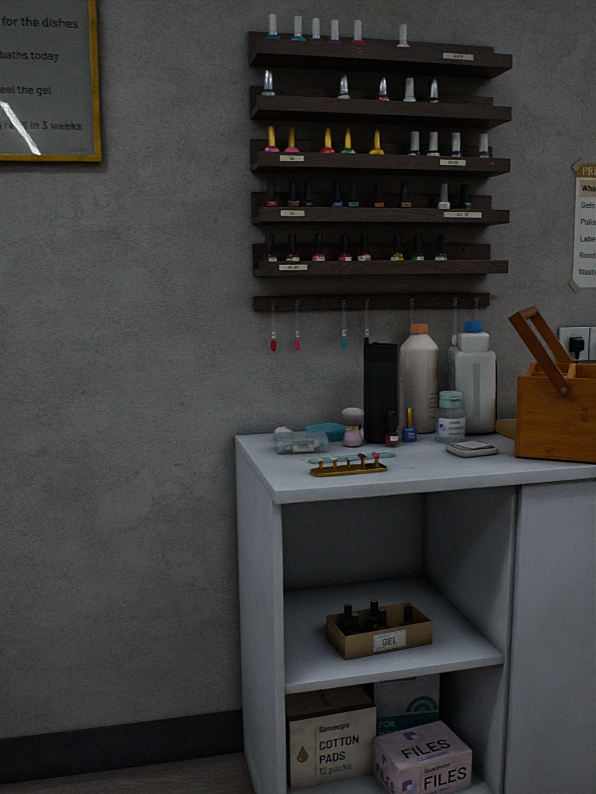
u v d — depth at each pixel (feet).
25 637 5.534
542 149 5.871
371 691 5.472
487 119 5.397
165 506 5.624
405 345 5.566
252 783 5.655
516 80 5.739
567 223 6.013
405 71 5.463
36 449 5.352
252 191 5.422
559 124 5.872
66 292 5.240
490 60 5.332
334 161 5.192
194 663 5.861
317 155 5.160
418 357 5.499
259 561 4.800
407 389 5.574
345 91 5.239
